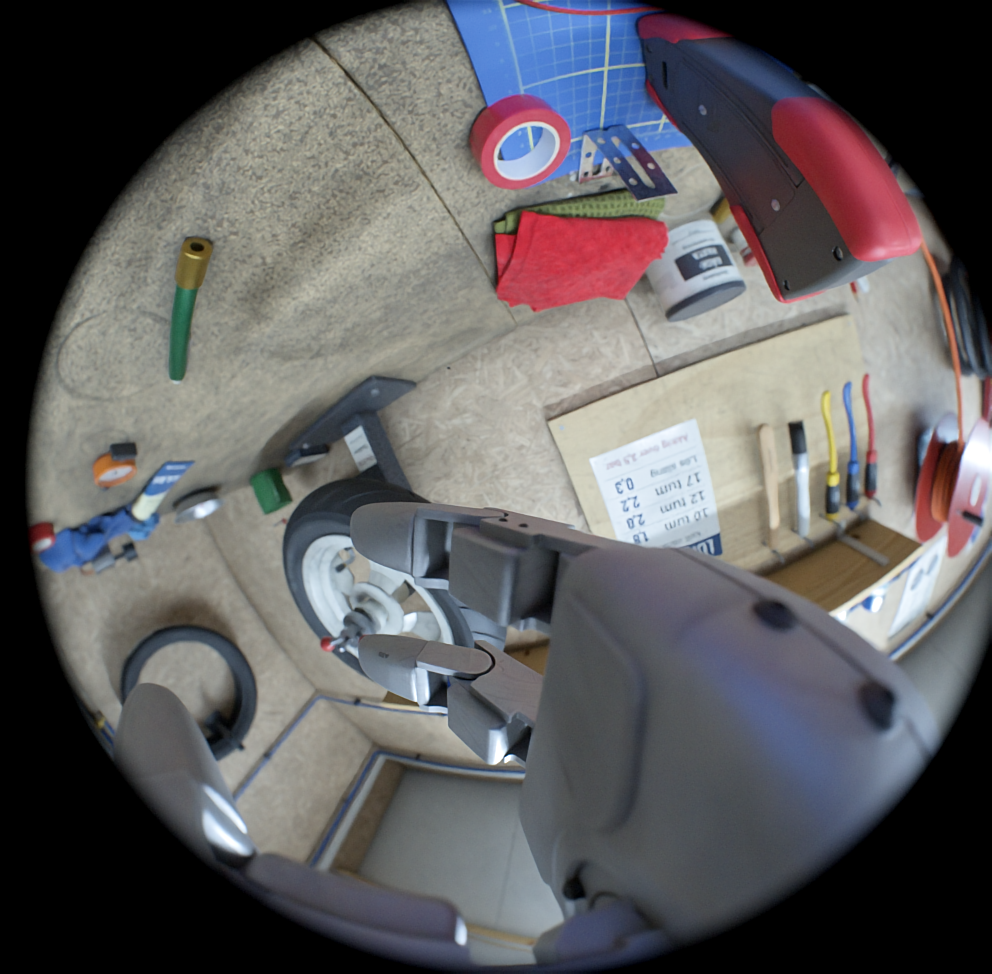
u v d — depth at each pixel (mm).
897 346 257
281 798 518
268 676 836
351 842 593
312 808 595
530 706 66
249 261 89
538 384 456
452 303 269
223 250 70
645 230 172
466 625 287
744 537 447
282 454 437
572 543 56
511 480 513
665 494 454
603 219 163
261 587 834
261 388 216
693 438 419
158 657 419
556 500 509
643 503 465
